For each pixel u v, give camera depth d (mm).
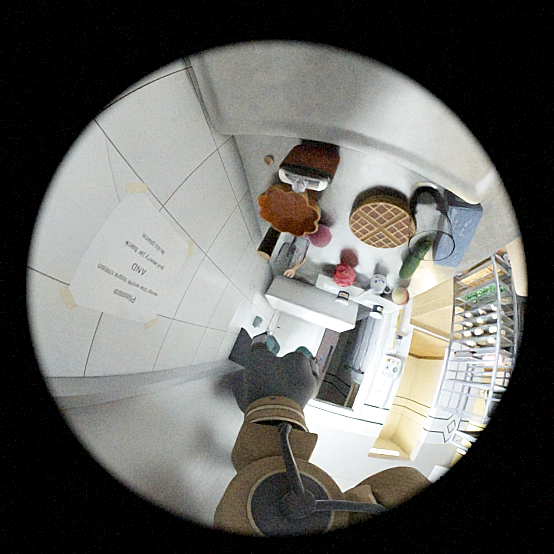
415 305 2130
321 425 1853
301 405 146
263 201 471
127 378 261
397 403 3342
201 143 267
